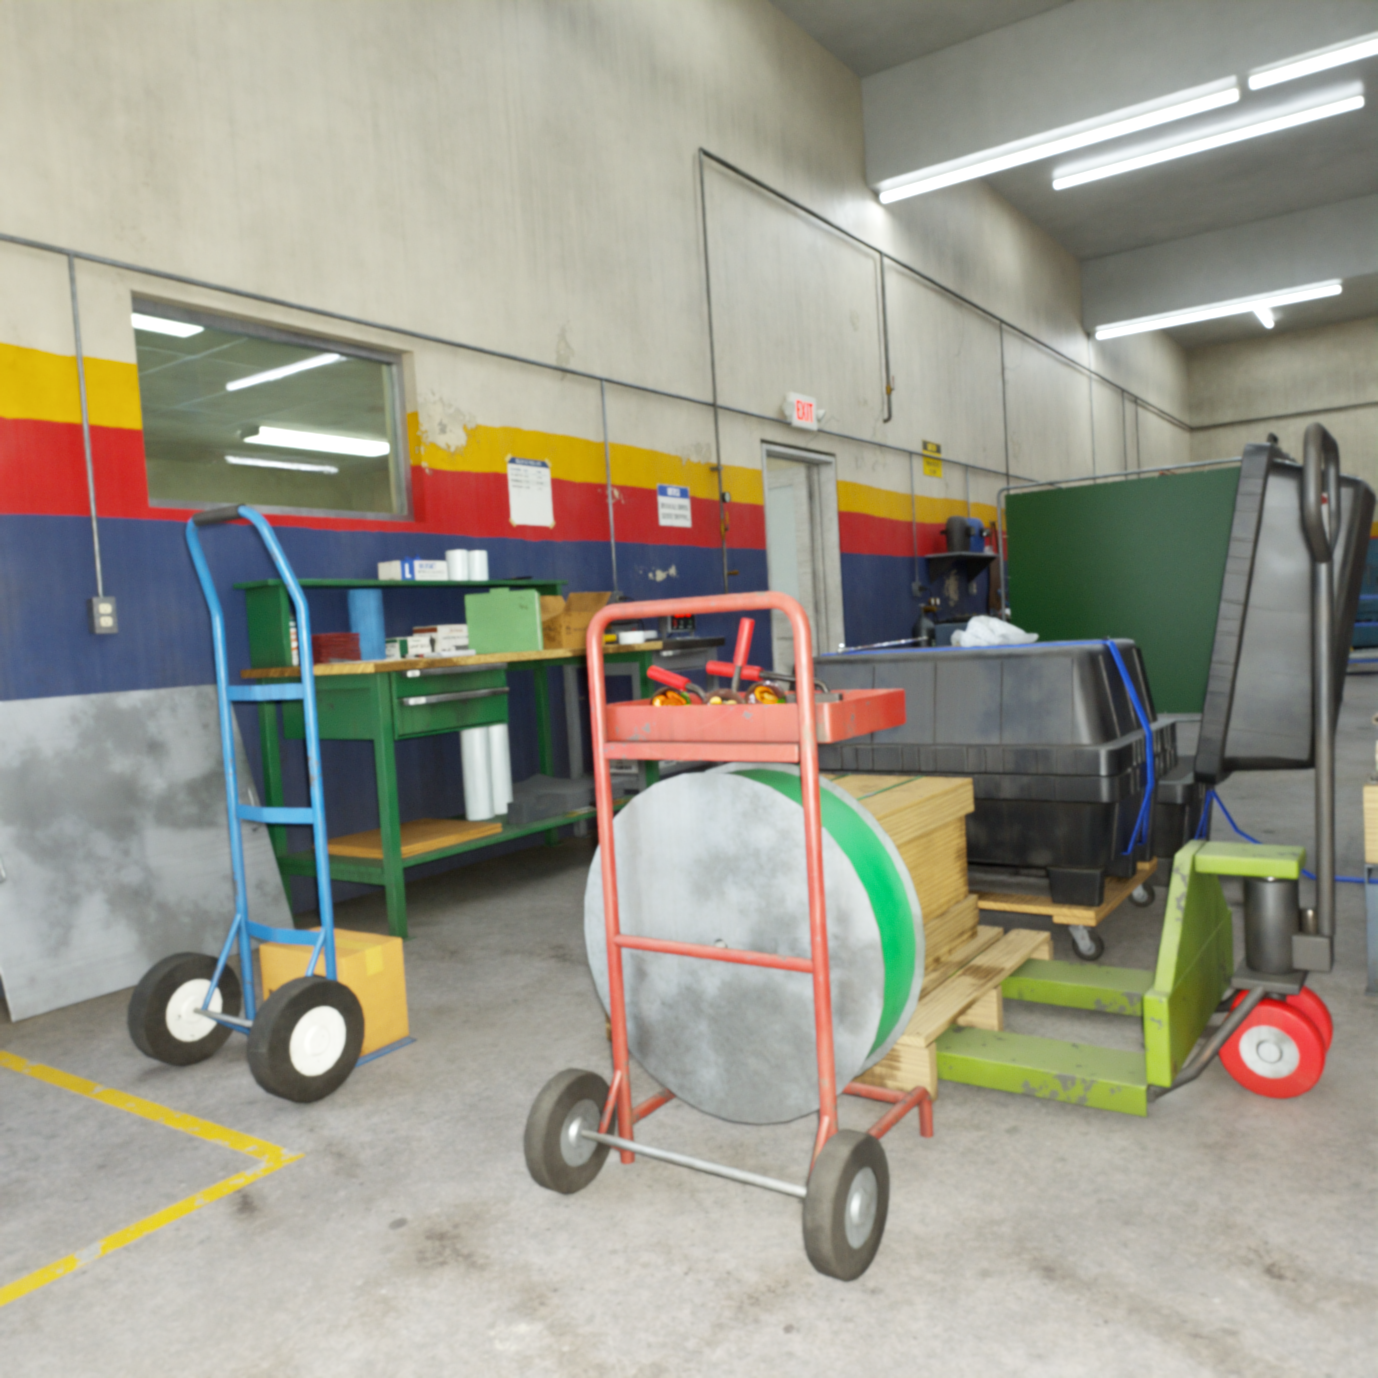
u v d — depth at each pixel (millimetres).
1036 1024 2556
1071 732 2936
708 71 6482
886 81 8040
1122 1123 2043
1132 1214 1737
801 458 7437
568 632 4387
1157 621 6991
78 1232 1882
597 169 5624
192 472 9420
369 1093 2396
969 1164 1926
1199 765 3563
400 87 4580
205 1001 2614
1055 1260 1627
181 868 3529
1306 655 3434
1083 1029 2508
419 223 4650
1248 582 3445
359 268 4391
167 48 3752
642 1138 2102
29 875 3178
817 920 1687
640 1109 1974
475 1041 2669
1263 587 3462
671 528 6089
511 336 5089
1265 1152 1905
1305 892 3537
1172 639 6950
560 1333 1528
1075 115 7332
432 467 4682
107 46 3585
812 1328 1505
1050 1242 1674
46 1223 1920
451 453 4772
